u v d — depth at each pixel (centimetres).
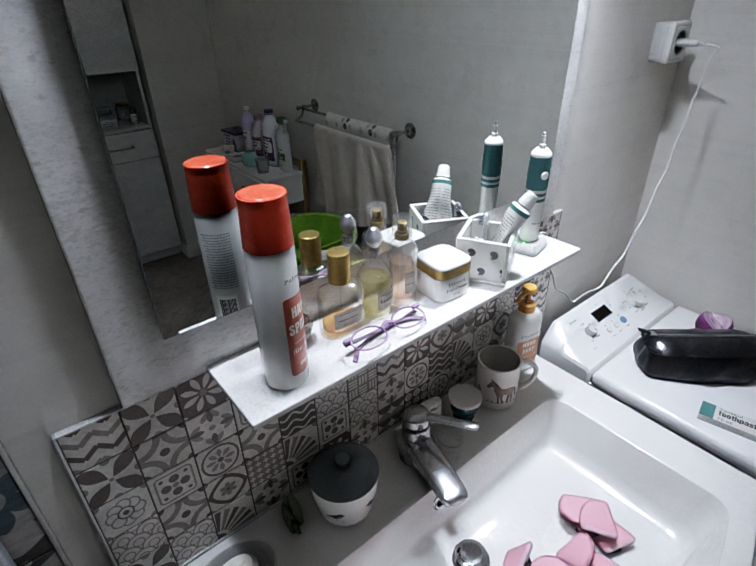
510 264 72.5
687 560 76.3
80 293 45.9
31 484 52.0
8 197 41.3
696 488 79.8
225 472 68.2
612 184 111.6
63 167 41.2
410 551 79.8
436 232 75.4
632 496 87.9
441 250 70.1
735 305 116.5
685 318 119.5
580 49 80.9
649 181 122.2
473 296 69.8
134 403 55.1
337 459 71.8
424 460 78.0
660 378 101.2
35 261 44.3
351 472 71.8
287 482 77.5
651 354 100.2
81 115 40.6
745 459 85.1
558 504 85.8
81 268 45.1
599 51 88.1
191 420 61.1
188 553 69.6
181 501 65.1
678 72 109.7
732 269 114.5
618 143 105.9
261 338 51.1
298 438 75.2
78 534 58.0
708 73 105.4
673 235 122.1
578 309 115.1
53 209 41.9
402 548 78.4
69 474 53.4
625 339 113.0
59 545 56.0
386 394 85.5
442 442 87.5
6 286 43.6
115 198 44.7
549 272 106.8
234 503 71.7
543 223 97.2
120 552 61.9
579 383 100.0
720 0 99.8
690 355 97.4
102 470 55.9
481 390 93.5
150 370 53.5
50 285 45.8
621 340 112.5
